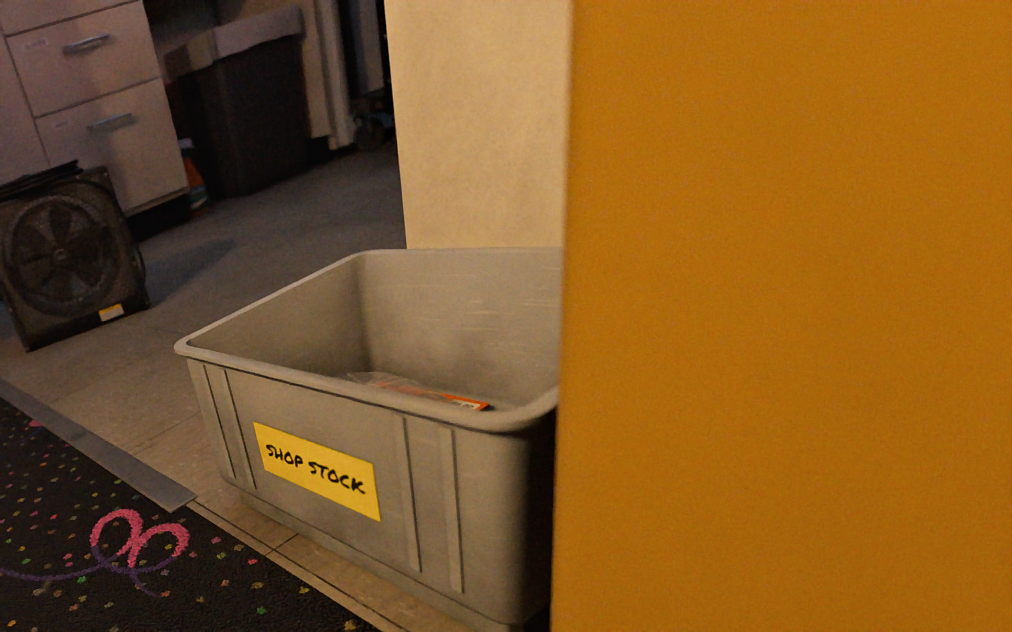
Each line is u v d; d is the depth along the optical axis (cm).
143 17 198.8
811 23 13.8
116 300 135.3
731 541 20.6
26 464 83.6
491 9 44.3
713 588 21.9
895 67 13.1
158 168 217.0
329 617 43.6
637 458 21.9
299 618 44.4
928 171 13.4
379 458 36.4
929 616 17.1
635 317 19.6
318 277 56.6
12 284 129.0
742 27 14.7
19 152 193.6
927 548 16.5
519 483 29.6
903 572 17.1
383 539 40.2
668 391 20.0
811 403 17.0
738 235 16.6
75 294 132.8
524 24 43.0
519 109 45.9
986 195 12.9
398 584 43.4
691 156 16.6
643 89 16.7
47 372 118.5
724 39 15.0
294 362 58.4
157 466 71.3
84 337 132.7
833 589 18.8
